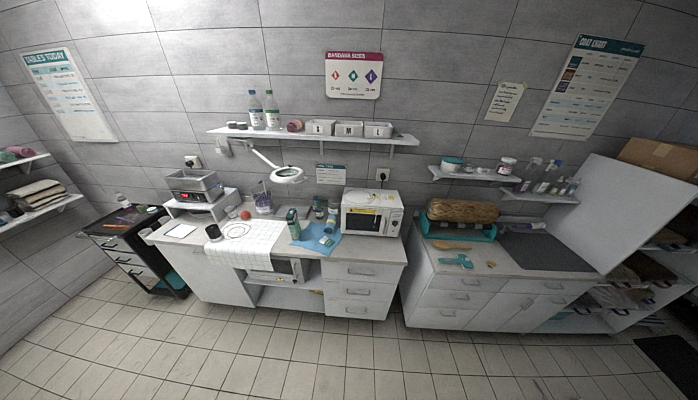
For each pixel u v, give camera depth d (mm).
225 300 1379
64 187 1250
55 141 1213
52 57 895
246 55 880
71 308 1357
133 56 899
